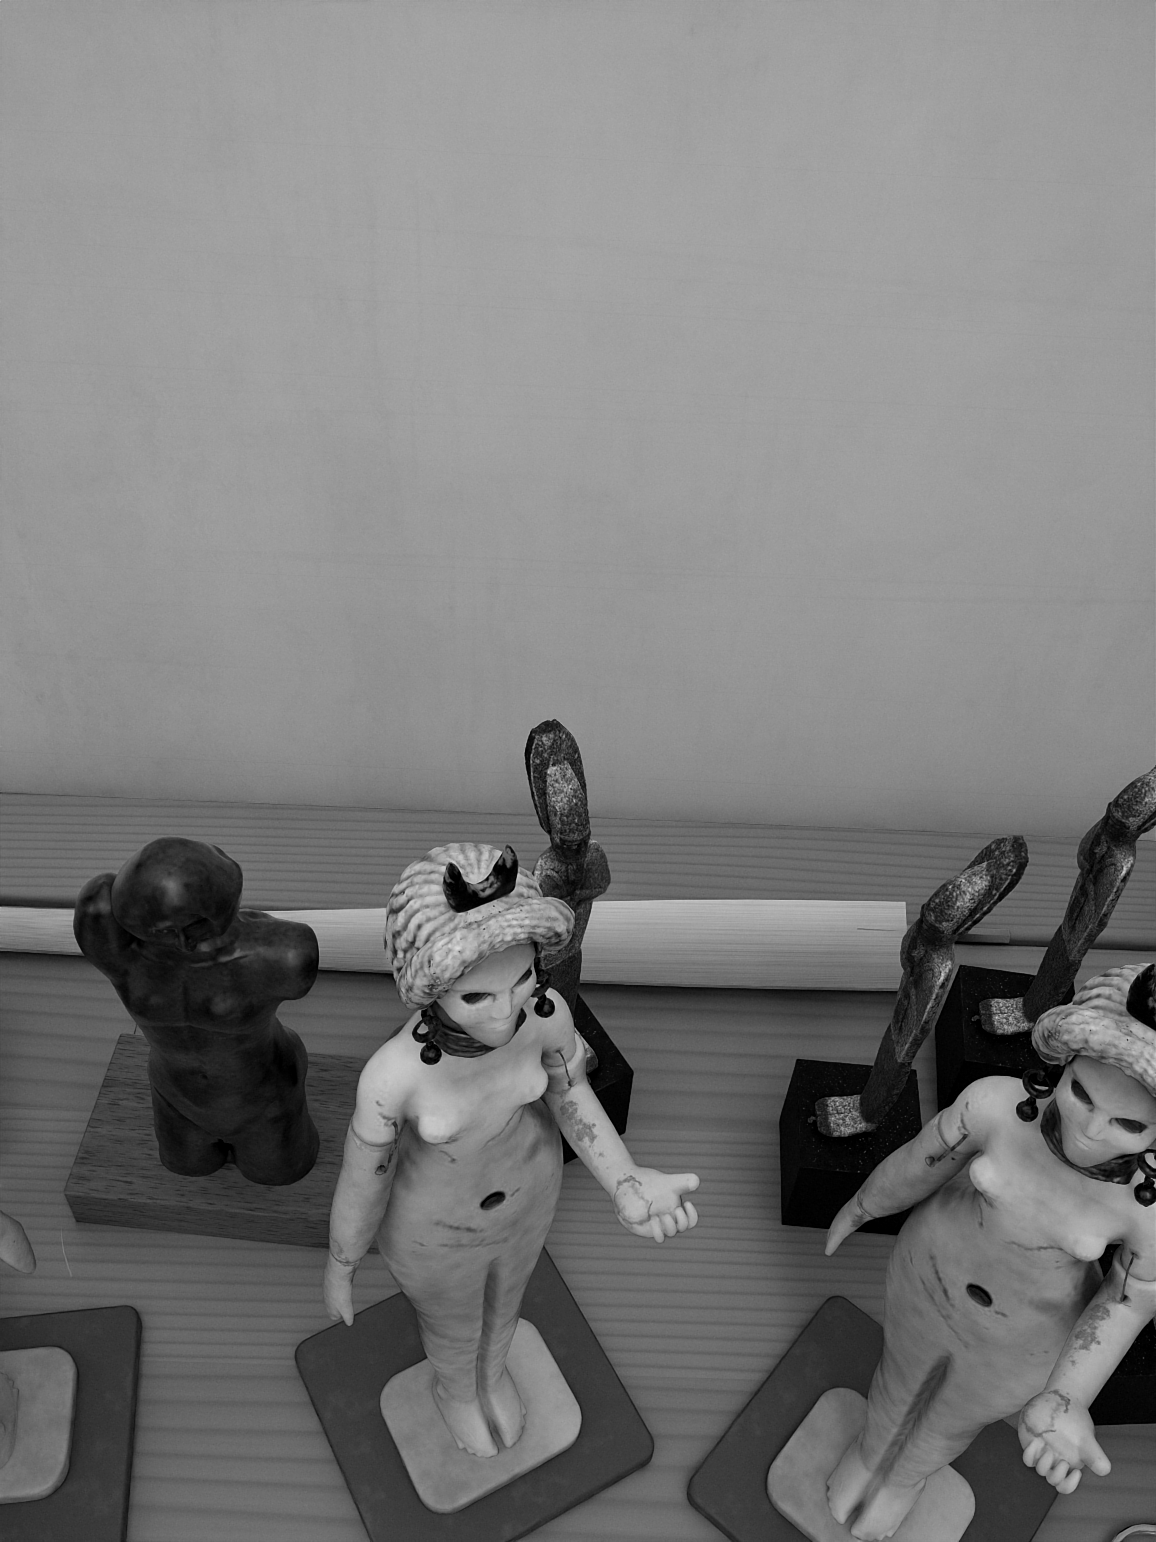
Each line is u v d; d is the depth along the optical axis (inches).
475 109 16.47
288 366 18.87
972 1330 12.54
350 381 19.02
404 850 23.24
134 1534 16.29
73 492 20.35
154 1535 16.29
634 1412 17.22
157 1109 17.61
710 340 18.53
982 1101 11.50
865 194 17.12
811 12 15.68
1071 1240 11.19
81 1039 20.59
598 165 16.91
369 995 21.33
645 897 22.83
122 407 19.35
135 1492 16.58
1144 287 17.93
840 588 21.43
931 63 16.04
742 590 21.48
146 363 18.87
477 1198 12.55
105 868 22.70
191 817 23.49
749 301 18.13
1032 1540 16.70
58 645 22.43
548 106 16.43
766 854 23.55
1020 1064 19.22
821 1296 18.55
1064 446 19.60
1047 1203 11.24
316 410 19.34
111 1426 16.82
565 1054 12.30
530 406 19.26
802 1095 18.74
